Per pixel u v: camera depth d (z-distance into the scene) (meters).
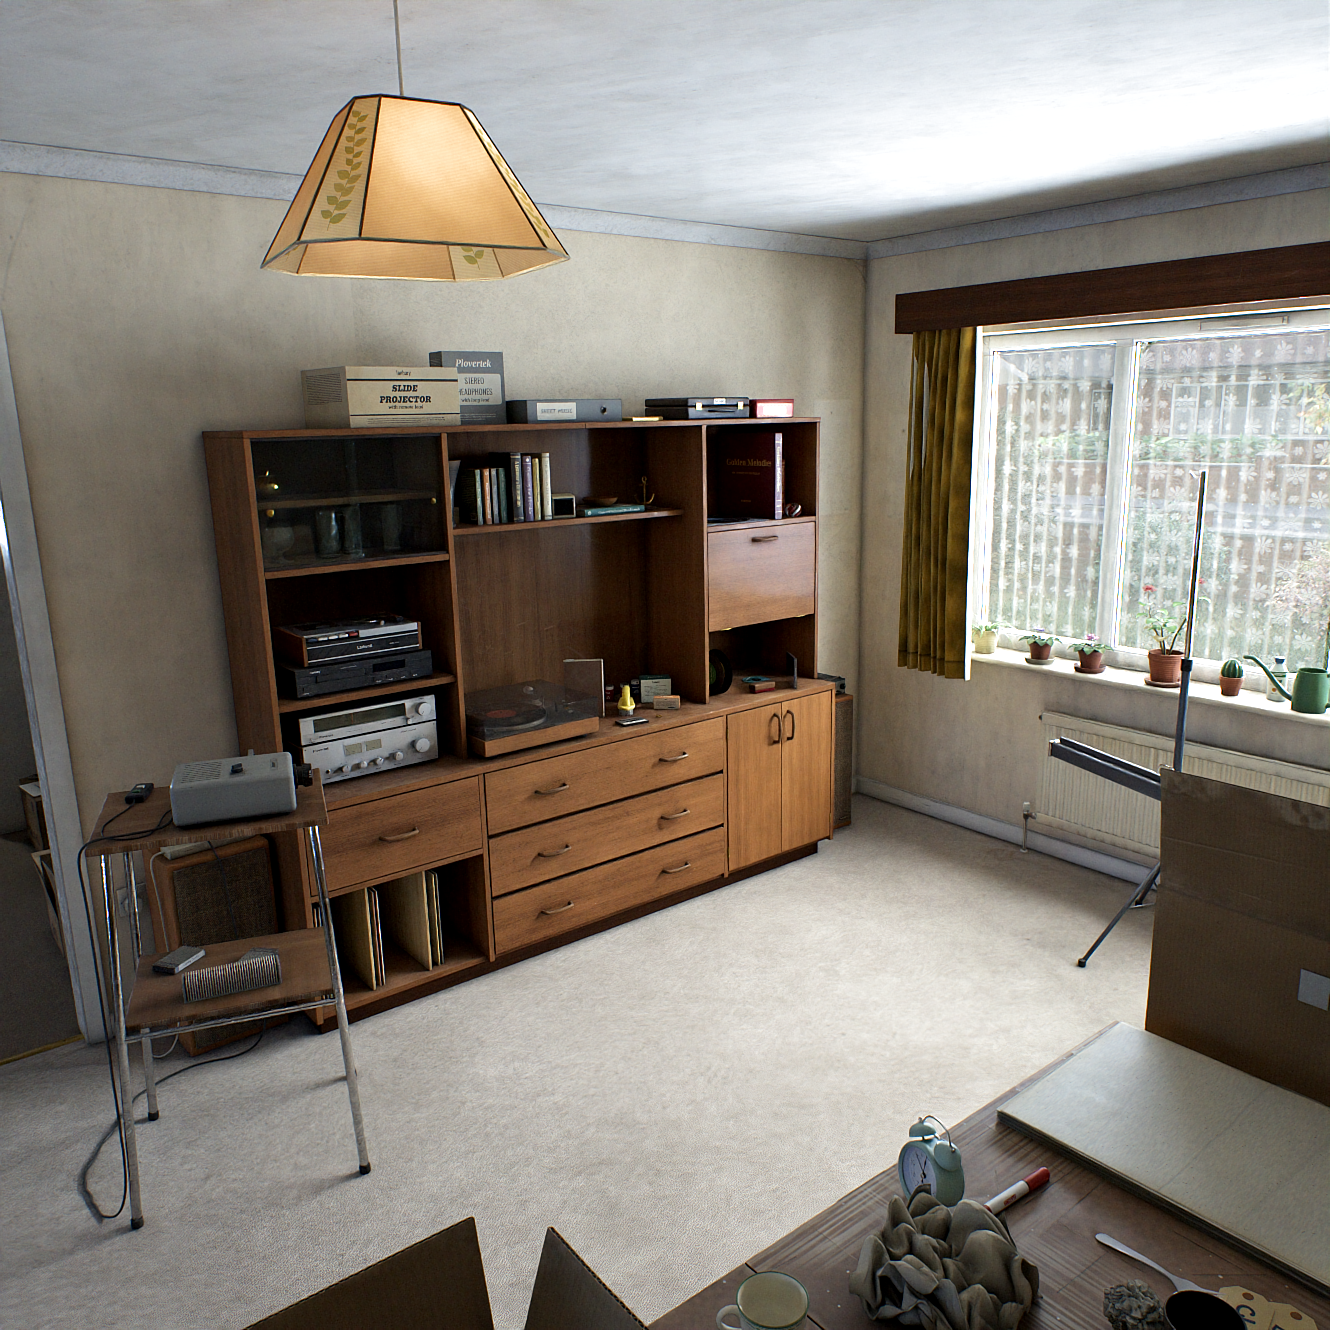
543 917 3.701
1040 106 2.643
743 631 4.675
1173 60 2.311
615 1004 3.461
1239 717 3.850
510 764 3.513
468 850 3.471
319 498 3.171
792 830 4.411
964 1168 1.577
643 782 3.877
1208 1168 1.533
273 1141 2.835
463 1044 3.257
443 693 3.550
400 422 3.220
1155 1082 1.730
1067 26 2.091
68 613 3.074
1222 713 3.895
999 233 4.261
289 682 3.207
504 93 2.446
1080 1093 1.706
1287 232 3.485
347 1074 2.650
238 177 3.129
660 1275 2.366
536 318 3.834
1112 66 2.343
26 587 2.988
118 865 3.271
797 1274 1.389
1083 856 4.411
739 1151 2.759
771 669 4.671
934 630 4.598
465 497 3.660
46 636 3.034
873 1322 1.313
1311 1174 1.517
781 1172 2.679
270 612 3.404
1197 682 4.058
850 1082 3.033
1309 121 2.837
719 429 4.406
